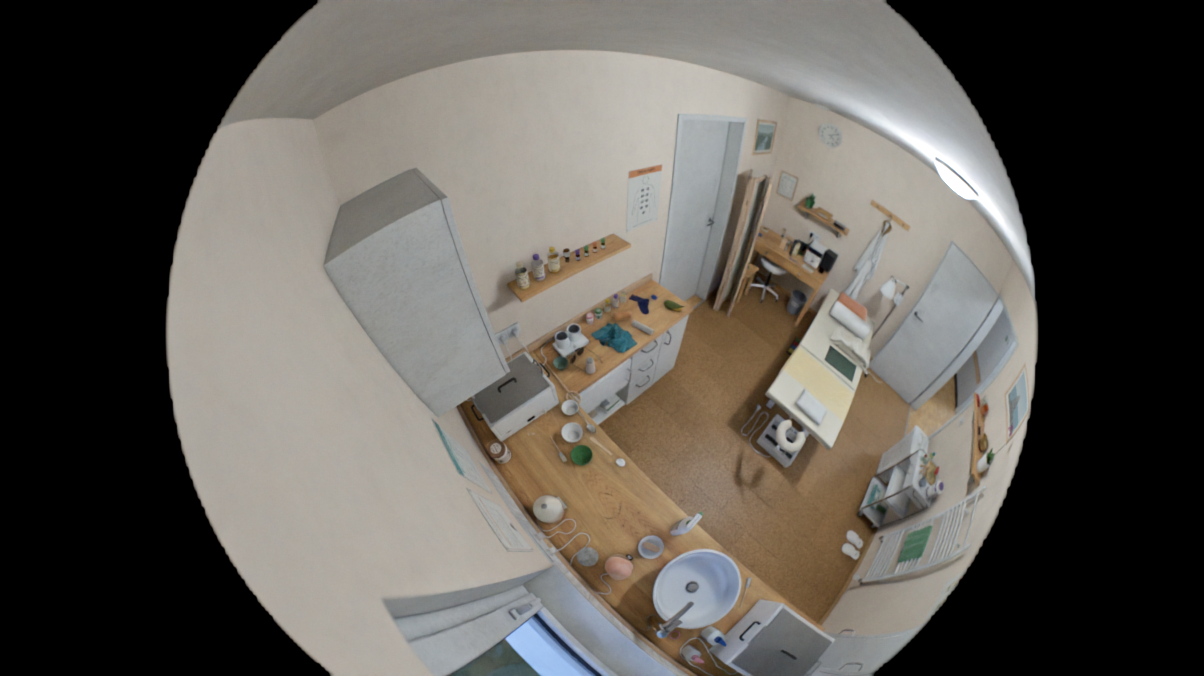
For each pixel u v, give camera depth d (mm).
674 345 2403
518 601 546
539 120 1023
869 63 157
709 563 1023
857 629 590
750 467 2152
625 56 995
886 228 1926
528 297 1419
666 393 2677
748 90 1644
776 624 611
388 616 110
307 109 273
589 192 1461
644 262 2184
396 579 165
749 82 1585
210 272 67
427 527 320
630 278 2188
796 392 1925
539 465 1416
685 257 2849
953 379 2349
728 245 3057
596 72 992
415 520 302
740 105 1714
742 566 1006
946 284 1436
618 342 1889
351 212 591
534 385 1505
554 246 1542
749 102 1750
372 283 519
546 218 1394
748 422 2435
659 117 1389
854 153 1848
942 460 1074
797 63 411
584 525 1212
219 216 72
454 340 785
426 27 203
